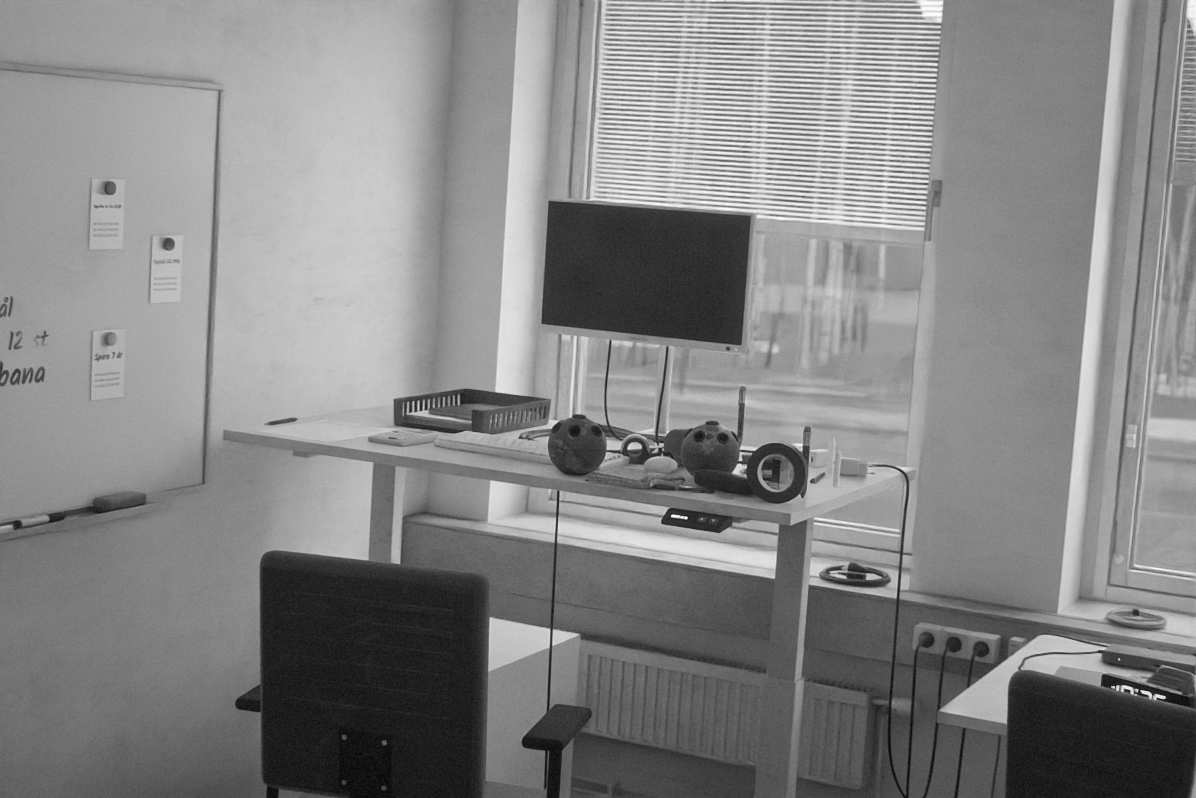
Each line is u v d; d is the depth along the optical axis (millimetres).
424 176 5196
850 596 4717
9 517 3918
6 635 3967
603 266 4589
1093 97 4476
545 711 4647
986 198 4610
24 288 3884
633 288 4558
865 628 4706
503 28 5168
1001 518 4653
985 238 4618
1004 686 3938
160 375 4292
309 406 4840
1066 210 4525
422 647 3406
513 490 5417
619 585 5003
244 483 4635
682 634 5065
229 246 4482
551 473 4131
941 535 4725
